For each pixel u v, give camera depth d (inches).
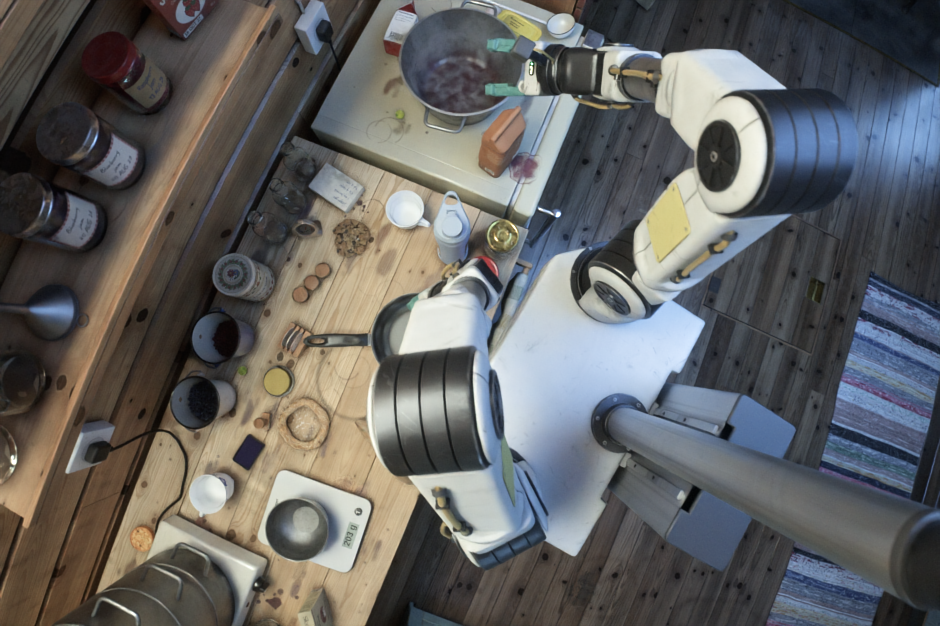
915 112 82.20
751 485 12.02
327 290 40.07
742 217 11.76
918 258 78.22
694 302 74.43
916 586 7.01
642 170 76.67
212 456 37.77
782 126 9.94
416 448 10.99
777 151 9.98
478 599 66.93
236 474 37.72
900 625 69.69
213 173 33.43
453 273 21.96
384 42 39.19
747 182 10.74
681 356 25.94
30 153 18.82
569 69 21.79
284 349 38.33
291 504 36.44
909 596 7.17
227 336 37.72
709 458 14.49
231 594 32.94
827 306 75.82
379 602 66.05
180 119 21.13
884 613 69.81
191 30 21.56
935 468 73.51
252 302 39.56
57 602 31.50
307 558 34.33
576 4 41.37
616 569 68.60
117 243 20.23
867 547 8.01
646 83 16.78
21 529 25.94
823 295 76.01
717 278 75.10
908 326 76.20
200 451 37.75
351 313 39.96
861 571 8.22
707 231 13.46
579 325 25.82
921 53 84.12
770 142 10.04
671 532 18.05
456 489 13.28
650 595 68.36
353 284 40.26
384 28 41.30
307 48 37.52
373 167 41.63
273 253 40.18
